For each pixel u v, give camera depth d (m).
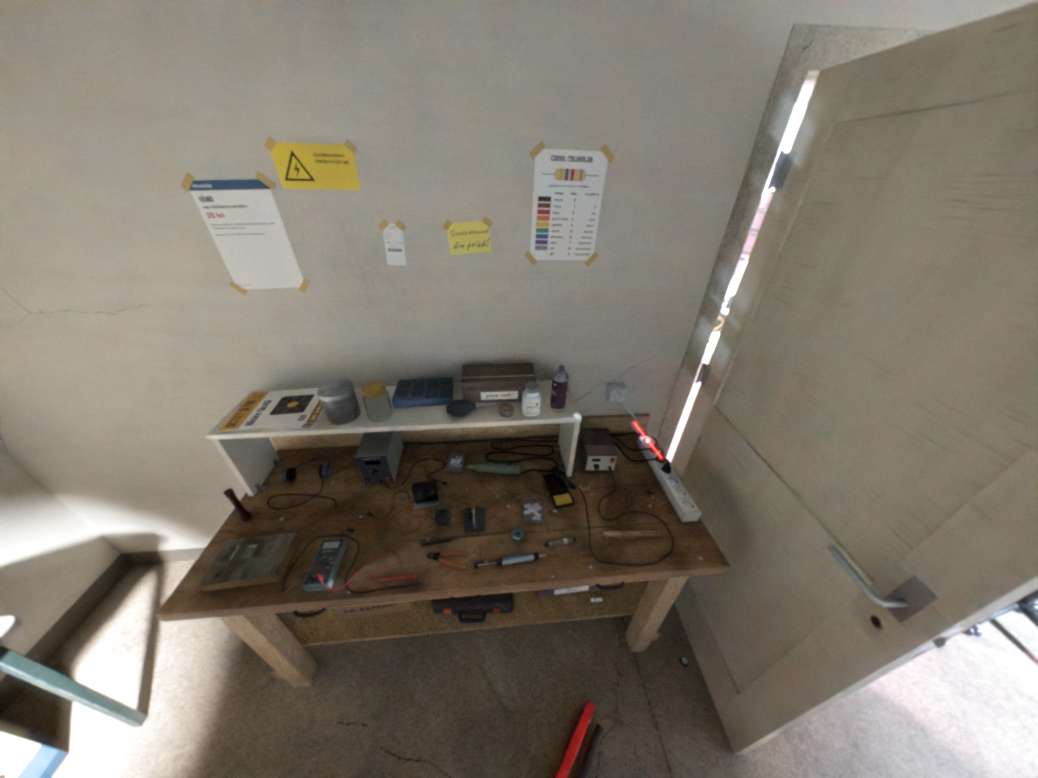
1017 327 0.527
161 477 1.418
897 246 0.687
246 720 1.242
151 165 0.847
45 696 1.293
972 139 0.576
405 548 1.006
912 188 0.661
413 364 1.226
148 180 0.864
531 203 0.970
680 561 0.981
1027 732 1.238
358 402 1.142
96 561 1.563
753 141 0.933
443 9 0.743
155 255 0.959
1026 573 0.513
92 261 0.954
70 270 0.961
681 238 1.061
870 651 0.733
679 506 1.100
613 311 1.179
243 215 0.922
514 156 0.904
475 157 0.897
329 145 0.855
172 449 1.343
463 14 0.750
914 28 0.830
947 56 0.599
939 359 0.622
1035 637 1.495
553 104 0.850
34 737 1.200
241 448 1.111
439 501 1.148
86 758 1.158
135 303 1.026
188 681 1.335
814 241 0.870
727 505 1.219
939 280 0.621
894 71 0.680
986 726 1.251
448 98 0.826
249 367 1.176
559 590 1.412
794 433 0.935
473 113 0.846
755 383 1.078
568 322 1.187
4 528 1.274
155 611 1.544
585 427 1.432
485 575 0.941
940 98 0.609
